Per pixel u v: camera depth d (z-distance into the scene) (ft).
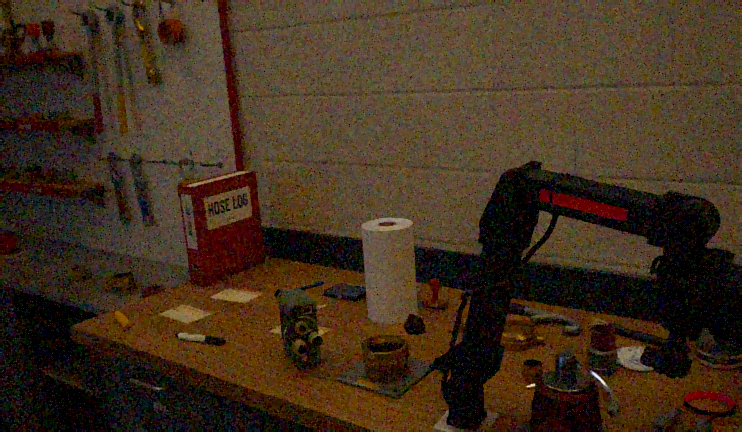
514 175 3.101
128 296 7.367
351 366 4.601
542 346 4.697
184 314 5.772
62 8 8.604
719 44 4.373
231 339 5.195
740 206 4.514
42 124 8.567
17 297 8.451
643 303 4.988
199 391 4.917
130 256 8.951
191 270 6.527
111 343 5.352
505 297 3.422
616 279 5.069
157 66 7.728
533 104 5.217
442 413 3.927
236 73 7.088
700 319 2.923
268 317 5.586
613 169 4.963
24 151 10.035
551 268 5.366
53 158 9.578
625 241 5.030
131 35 7.885
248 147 7.235
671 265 2.855
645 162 4.816
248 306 5.871
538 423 3.365
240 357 4.866
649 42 4.622
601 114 4.924
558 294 5.381
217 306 5.925
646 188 4.852
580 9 4.846
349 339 5.040
